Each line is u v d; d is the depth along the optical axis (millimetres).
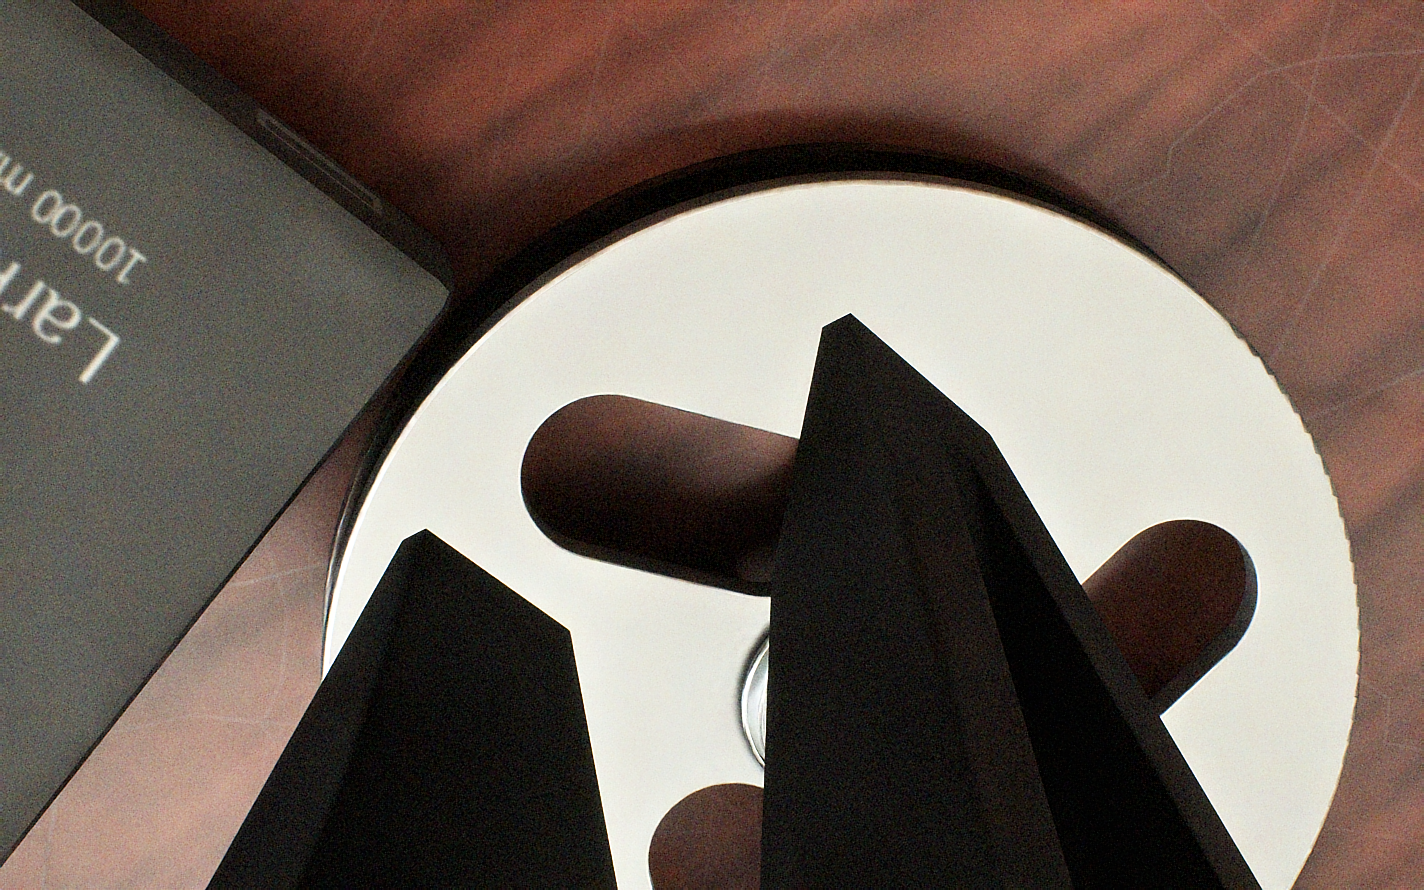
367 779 132
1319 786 287
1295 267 290
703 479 289
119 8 262
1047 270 269
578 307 265
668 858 300
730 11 276
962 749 104
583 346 266
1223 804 286
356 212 263
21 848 291
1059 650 126
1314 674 284
